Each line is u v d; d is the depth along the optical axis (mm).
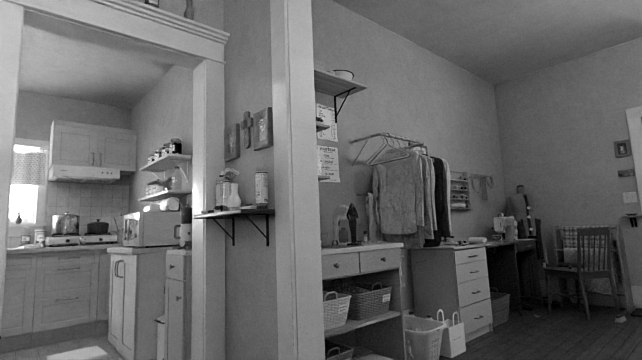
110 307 3117
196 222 2164
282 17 1788
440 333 2597
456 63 4392
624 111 4010
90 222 4174
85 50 3149
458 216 4010
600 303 4054
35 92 3993
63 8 1746
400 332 2410
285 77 1738
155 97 3881
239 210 1633
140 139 4231
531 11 3365
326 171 2780
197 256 2124
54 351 3204
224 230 2037
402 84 3617
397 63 3606
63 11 1745
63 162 3818
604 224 4085
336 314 2100
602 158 4134
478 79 4816
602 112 4158
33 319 3302
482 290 3212
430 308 3113
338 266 2024
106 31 1875
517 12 3372
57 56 3231
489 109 4925
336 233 2608
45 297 3378
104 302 3679
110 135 4144
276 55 1809
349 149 2983
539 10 3355
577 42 3994
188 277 2174
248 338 1891
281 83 1761
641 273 3825
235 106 2153
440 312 3040
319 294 1695
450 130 4140
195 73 2314
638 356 2535
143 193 4010
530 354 2658
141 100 4297
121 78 3732
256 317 1845
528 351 2721
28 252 3308
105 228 3968
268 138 1808
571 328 3248
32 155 3839
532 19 3500
